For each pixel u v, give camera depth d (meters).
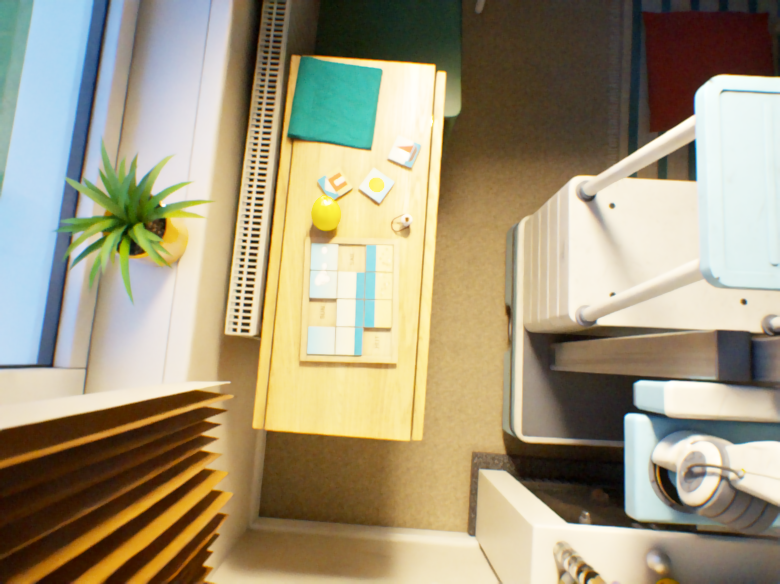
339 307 1.135
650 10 2.051
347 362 1.135
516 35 2.032
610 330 1.421
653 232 1.304
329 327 1.129
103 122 0.925
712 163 0.776
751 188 0.776
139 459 0.577
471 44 2.025
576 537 1.077
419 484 1.818
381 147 1.196
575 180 1.318
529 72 2.014
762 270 0.760
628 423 0.931
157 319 0.938
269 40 1.275
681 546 1.077
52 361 0.868
